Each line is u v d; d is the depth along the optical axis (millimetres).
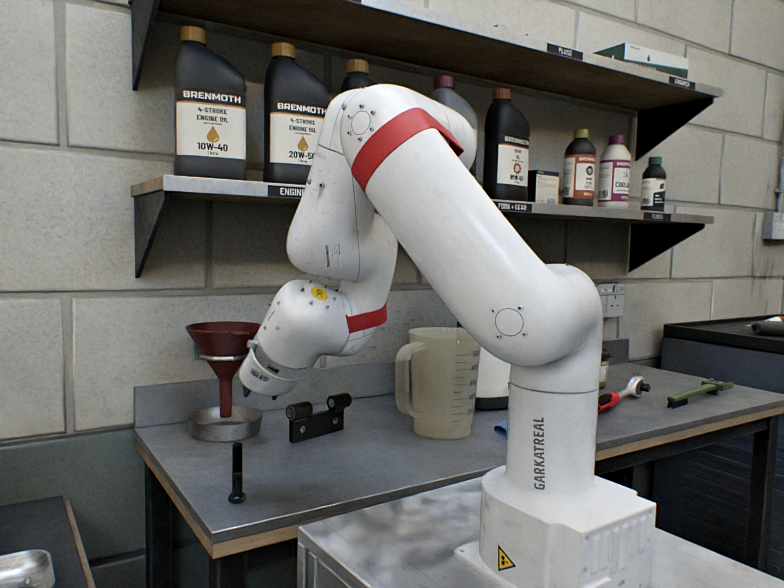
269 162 994
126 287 1026
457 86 1351
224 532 689
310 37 1126
